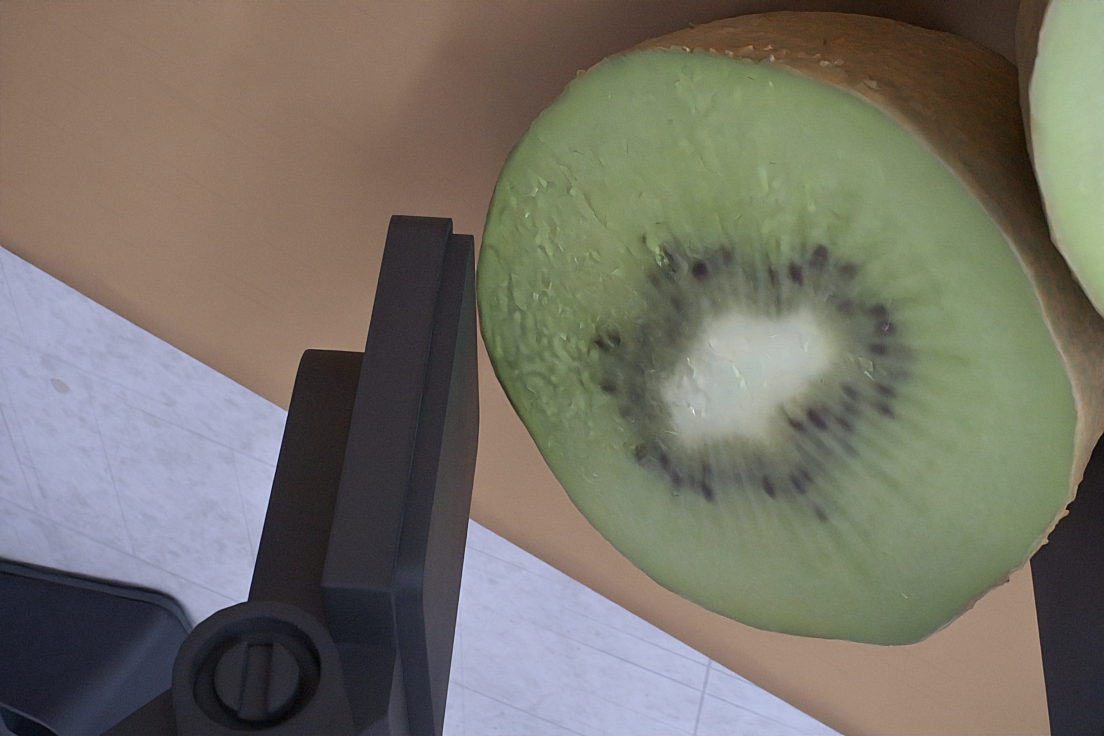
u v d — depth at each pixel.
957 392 0.117
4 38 0.181
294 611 0.118
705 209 0.124
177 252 0.199
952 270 0.112
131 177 0.191
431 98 0.167
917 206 0.111
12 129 0.192
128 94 0.181
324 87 0.171
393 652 0.122
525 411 0.152
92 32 0.176
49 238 0.205
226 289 0.201
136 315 0.212
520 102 0.164
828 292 0.120
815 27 0.122
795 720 0.232
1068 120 0.095
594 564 0.219
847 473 0.129
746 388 0.131
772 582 0.142
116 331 0.218
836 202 0.115
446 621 0.140
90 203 0.197
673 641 0.227
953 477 0.122
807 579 0.139
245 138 0.181
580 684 0.244
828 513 0.133
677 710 0.240
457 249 0.140
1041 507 0.118
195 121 0.181
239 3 0.166
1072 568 0.141
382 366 0.130
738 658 0.224
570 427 0.149
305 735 0.112
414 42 0.163
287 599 0.125
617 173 0.129
